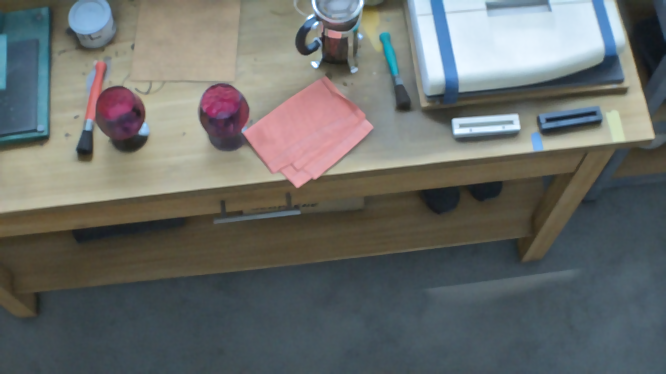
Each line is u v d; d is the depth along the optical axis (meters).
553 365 2.444
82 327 2.509
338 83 1.742
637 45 2.187
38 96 1.724
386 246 2.346
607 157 1.871
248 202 1.884
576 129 1.700
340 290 2.532
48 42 1.767
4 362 2.477
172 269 2.337
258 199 1.875
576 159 1.867
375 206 2.383
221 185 1.677
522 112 1.714
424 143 1.696
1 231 1.880
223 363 2.469
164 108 1.732
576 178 1.966
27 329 2.509
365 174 1.699
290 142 1.692
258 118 1.720
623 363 2.439
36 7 1.819
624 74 1.718
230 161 1.693
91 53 1.778
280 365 2.464
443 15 1.690
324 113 1.710
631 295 2.504
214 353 2.479
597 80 1.701
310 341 2.485
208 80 1.747
